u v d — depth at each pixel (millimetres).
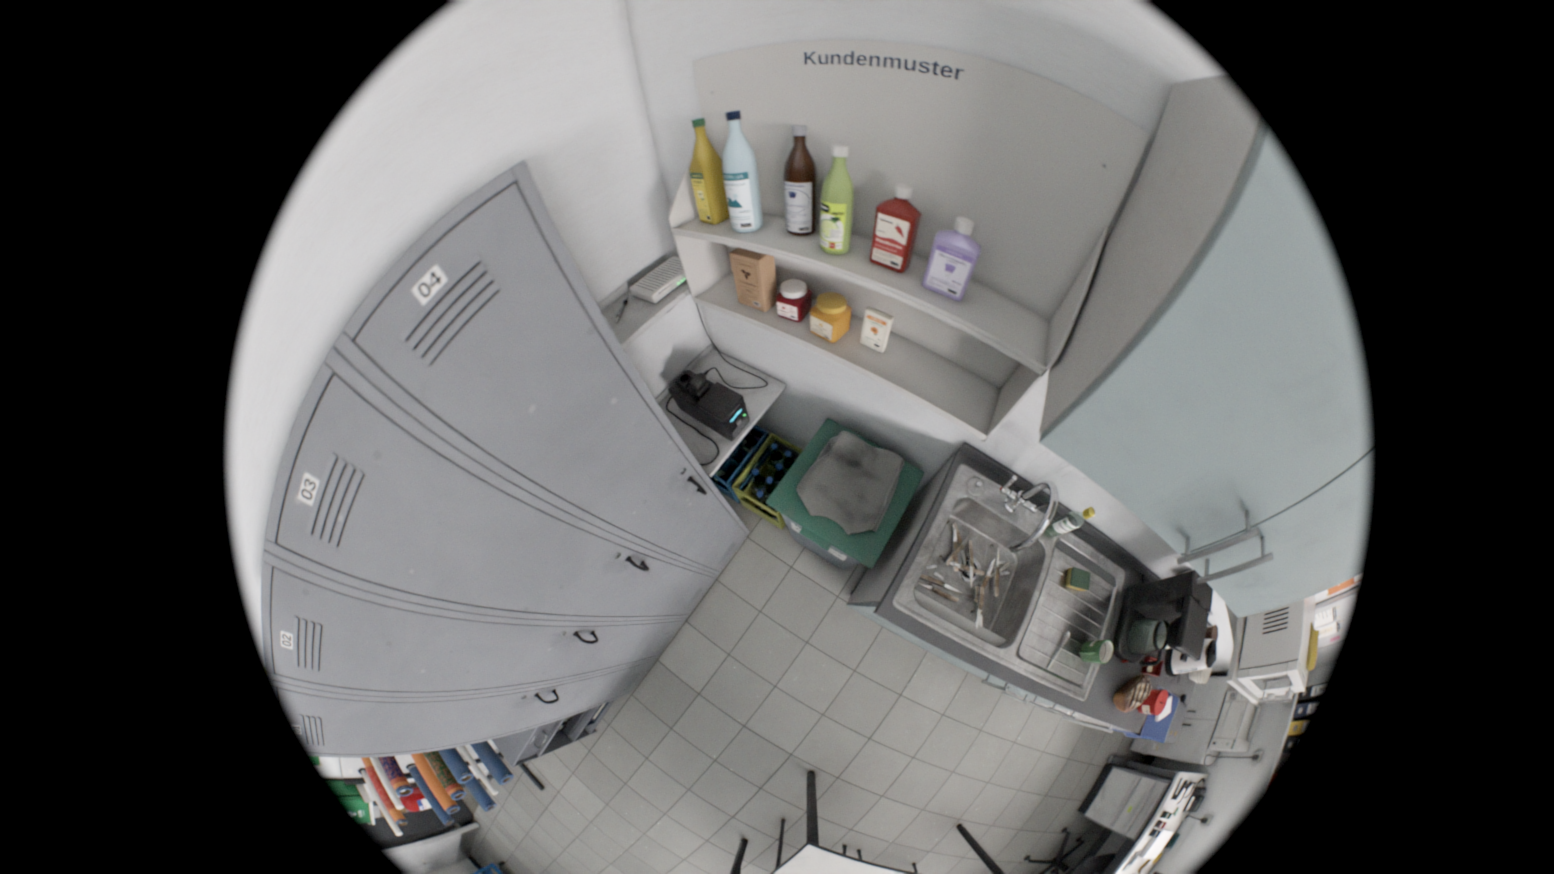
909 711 1324
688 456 854
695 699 1377
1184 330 140
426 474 242
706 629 1556
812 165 465
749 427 1259
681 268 860
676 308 1127
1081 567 795
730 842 930
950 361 750
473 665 371
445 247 155
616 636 942
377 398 146
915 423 1058
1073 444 342
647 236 822
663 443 729
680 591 1288
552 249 283
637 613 1015
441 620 292
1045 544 838
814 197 531
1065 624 721
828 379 1155
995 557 976
